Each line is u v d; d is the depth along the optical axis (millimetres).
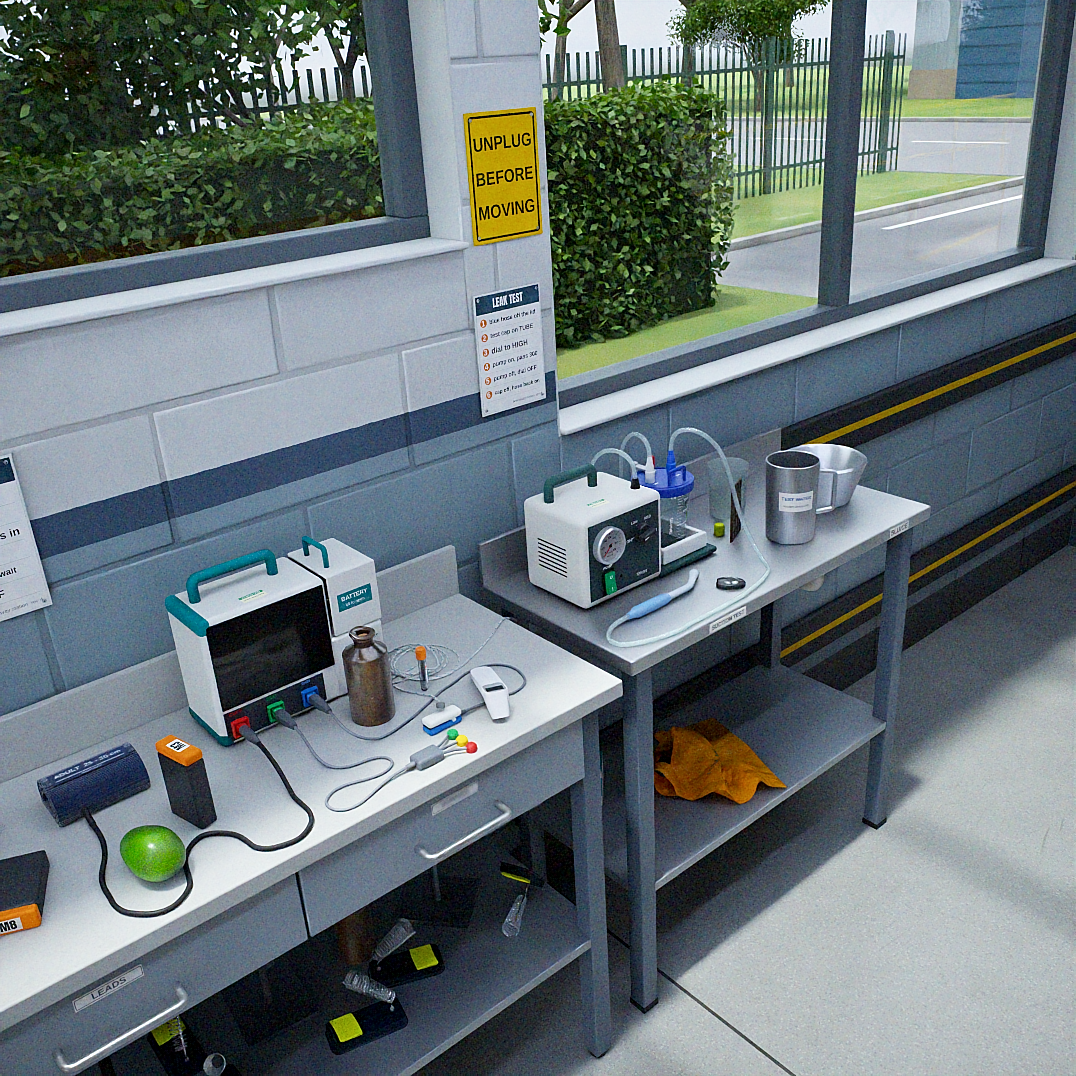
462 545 2084
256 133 6753
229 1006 1852
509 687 1754
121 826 1483
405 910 2040
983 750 2925
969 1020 2128
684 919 2422
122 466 1602
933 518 3295
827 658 3115
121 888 1368
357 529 1912
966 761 2885
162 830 1367
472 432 2019
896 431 3009
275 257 1770
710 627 1920
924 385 2988
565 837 2220
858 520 2279
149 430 1614
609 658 1849
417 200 1915
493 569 2099
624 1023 2171
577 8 35158
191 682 1654
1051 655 3346
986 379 3211
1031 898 2417
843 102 2635
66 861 1422
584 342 7818
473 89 1810
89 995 1284
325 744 1636
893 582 2385
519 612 2025
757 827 2692
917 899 2435
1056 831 2613
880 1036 2107
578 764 1766
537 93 1897
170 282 1669
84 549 1600
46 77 7002
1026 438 3557
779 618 2728
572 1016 2195
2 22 7302
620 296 7849
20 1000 1210
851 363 2769
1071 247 3412
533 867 2367
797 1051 2087
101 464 1581
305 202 6174
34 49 7569
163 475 1650
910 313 2883
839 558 2142
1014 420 3463
